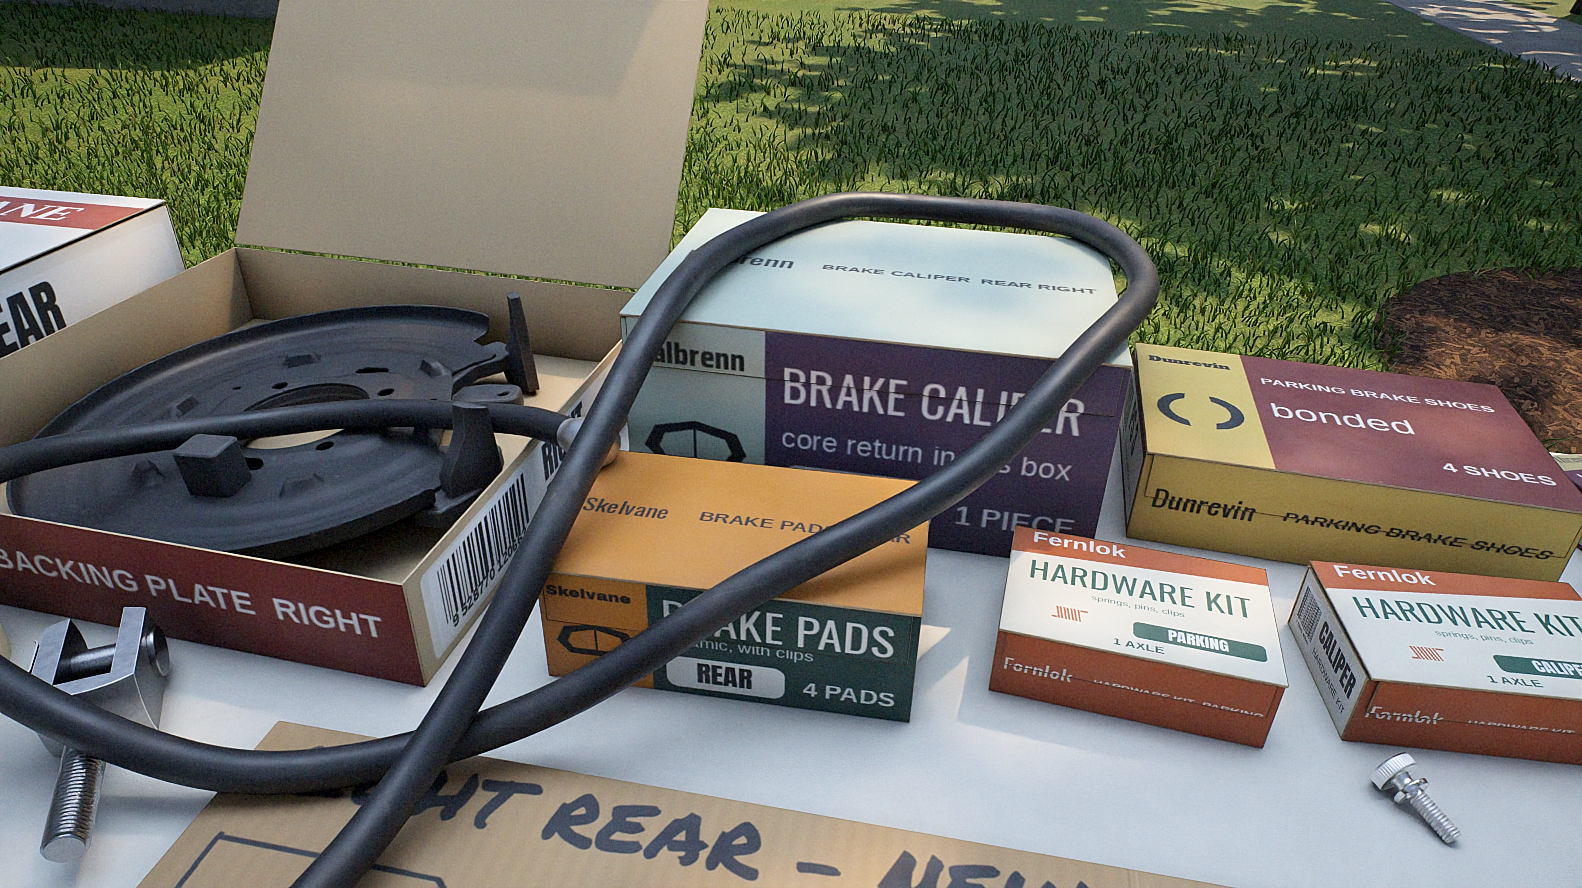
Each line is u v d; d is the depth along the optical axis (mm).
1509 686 436
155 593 486
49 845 372
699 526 479
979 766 444
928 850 399
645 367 496
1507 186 3967
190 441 568
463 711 404
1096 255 637
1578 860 410
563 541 446
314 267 792
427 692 474
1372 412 608
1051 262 624
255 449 605
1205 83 5578
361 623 464
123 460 611
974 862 395
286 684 476
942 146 4245
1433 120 4961
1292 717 475
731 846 398
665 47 751
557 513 444
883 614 431
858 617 434
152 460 607
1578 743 447
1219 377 644
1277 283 2999
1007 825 418
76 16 6549
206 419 594
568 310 760
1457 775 447
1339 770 448
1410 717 448
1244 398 620
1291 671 501
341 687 476
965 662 501
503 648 419
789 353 533
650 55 753
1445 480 543
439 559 473
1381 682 440
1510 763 454
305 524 545
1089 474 538
